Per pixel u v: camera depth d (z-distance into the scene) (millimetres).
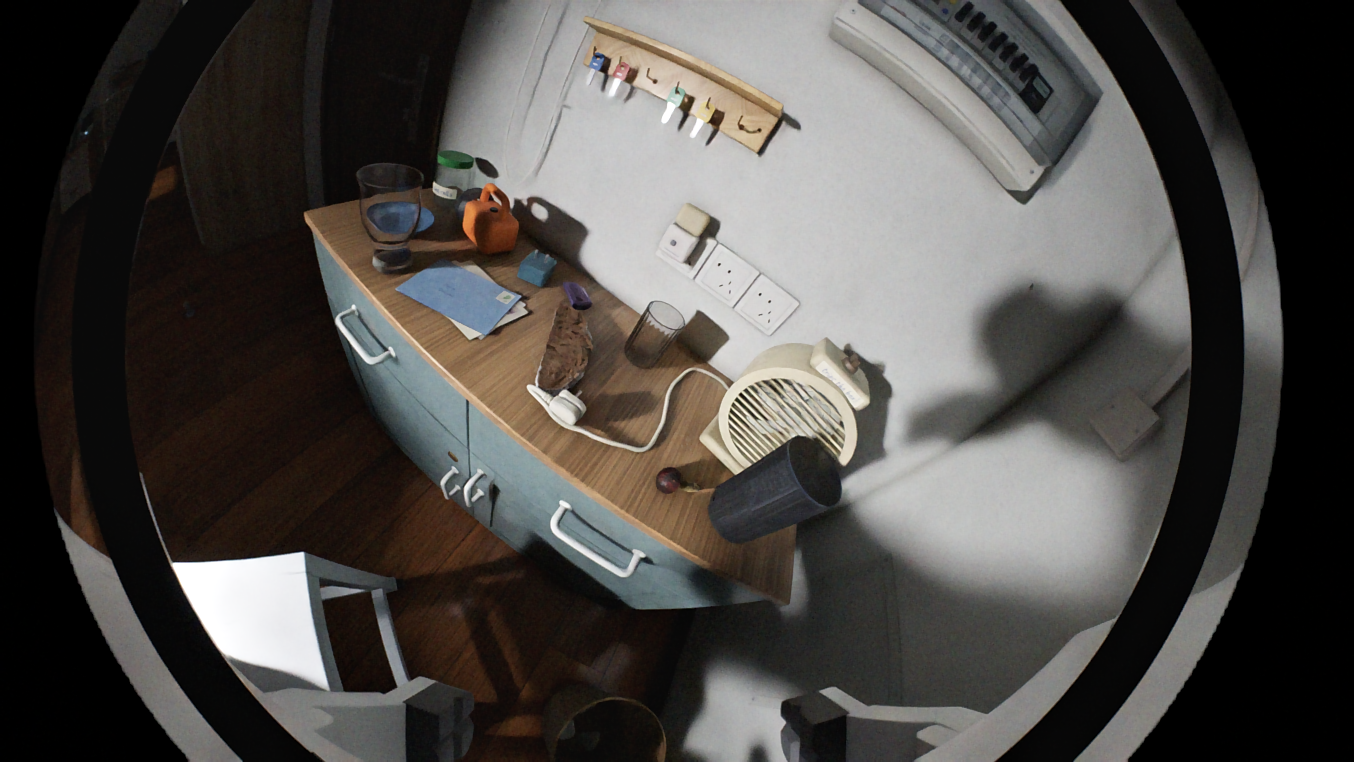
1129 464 136
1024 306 310
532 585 749
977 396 405
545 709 495
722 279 496
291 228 1005
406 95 526
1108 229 186
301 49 523
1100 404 213
